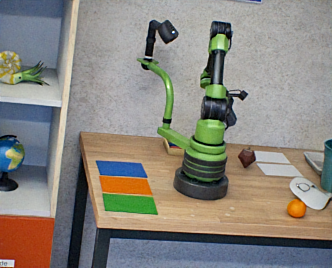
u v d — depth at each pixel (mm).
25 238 2585
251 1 2864
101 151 2769
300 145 3122
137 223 2322
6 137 2660
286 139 3101
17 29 2736
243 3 2870
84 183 2945
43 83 2620
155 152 2840
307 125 3095
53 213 2592
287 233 2428
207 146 2478
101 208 2337
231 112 2741
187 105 2974
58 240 3082
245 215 2446
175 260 3209
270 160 2940
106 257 2379
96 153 2744
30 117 2859
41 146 2907
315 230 2442
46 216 2592
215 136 2481
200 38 2889
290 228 2423
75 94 2880
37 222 2572
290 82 3016
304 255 3313
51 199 2574
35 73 2715
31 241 2592
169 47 2880
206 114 2461
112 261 3159
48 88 2577
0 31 2728
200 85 2677
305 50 2980
